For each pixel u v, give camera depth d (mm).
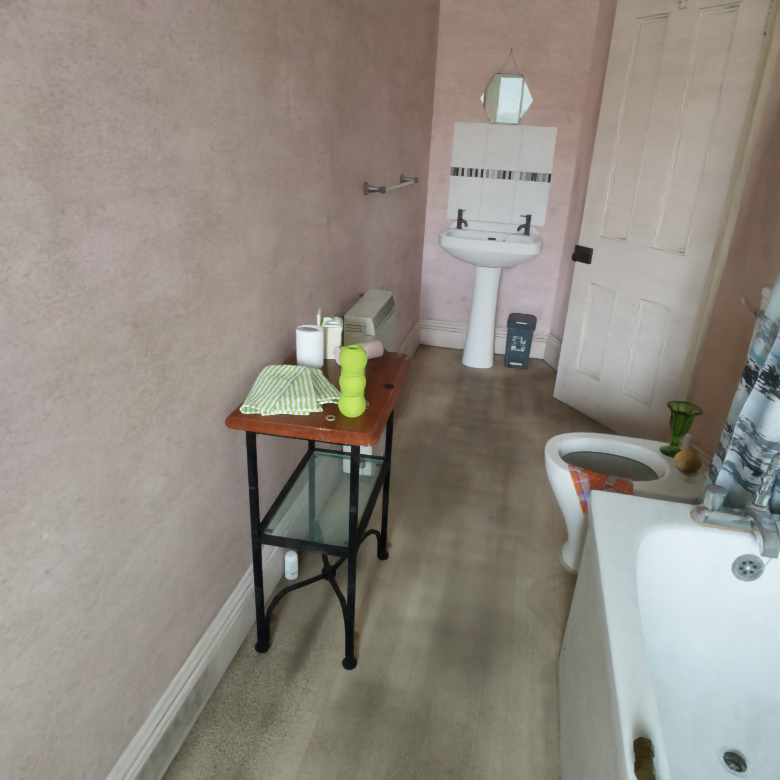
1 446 788
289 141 1581
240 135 1316
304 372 1543
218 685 1541
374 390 1531
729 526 1329
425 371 3694
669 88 2482
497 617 1816
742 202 2254
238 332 1440
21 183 763
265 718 1460
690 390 2569
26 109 753
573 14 3249
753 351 1349
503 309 3955
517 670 1635
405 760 1378
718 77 2300
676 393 2671
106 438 1003
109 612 1072
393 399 1511
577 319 3154
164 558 1238
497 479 2561
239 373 1475
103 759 1107
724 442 1419
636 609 1085
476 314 3702
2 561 814
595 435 2080
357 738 1424
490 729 1463
